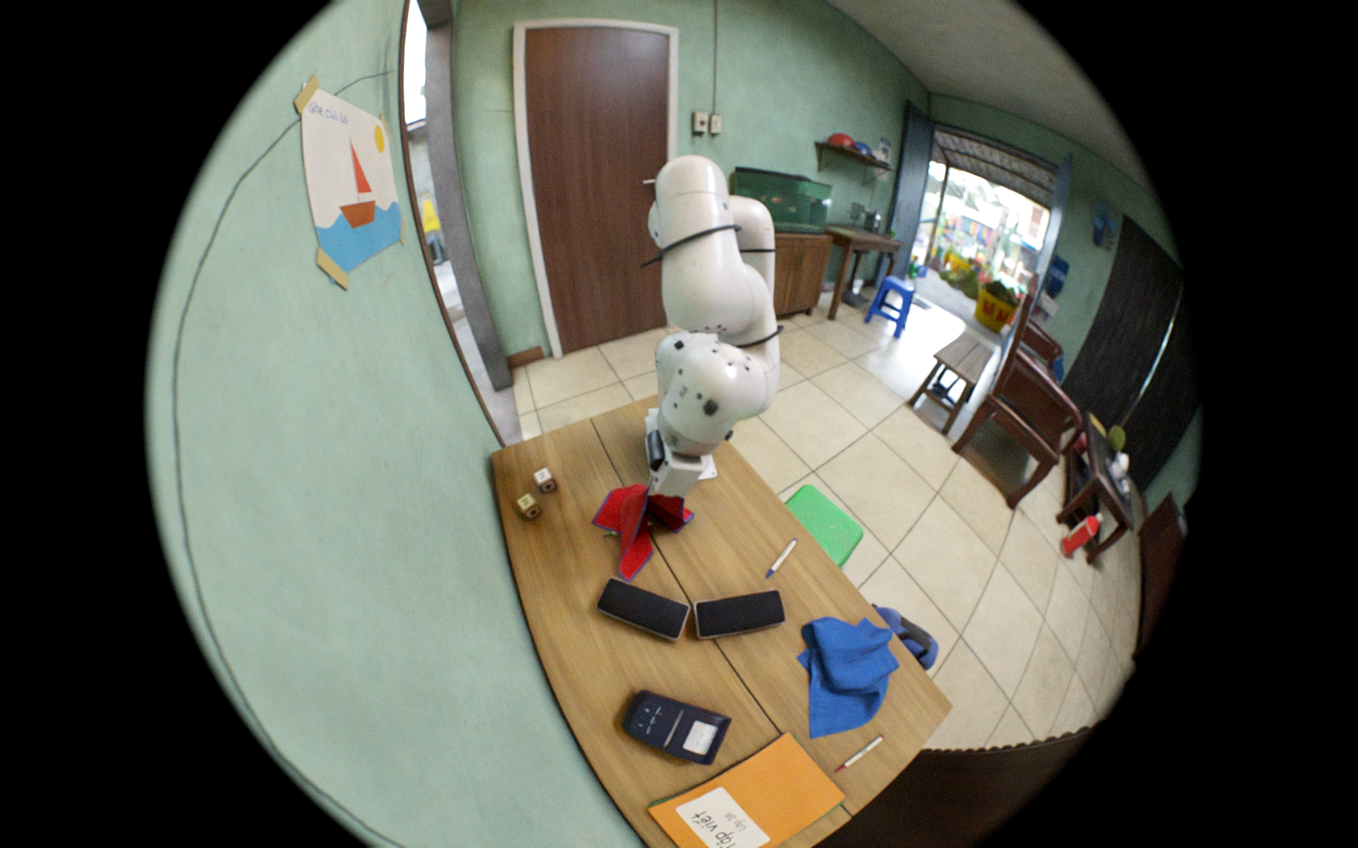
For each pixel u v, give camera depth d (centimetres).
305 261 10.7
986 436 140.1
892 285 214.0
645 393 166.8
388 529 17.8
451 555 27.6
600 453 64.5
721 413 28.0
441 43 41.0
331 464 12.9
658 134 133.1
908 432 144.9
